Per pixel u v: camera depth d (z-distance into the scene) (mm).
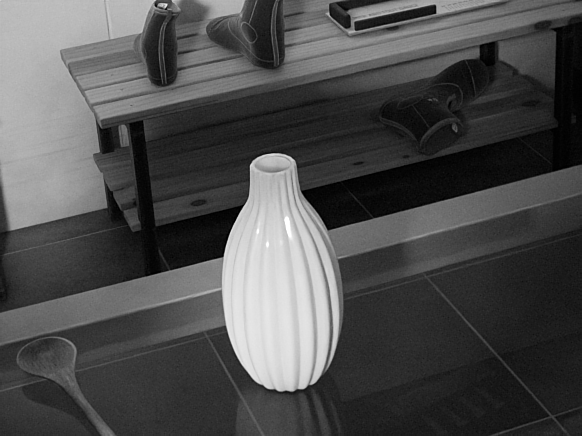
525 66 3345
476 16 2840
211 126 3121
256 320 901
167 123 3081
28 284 2832
